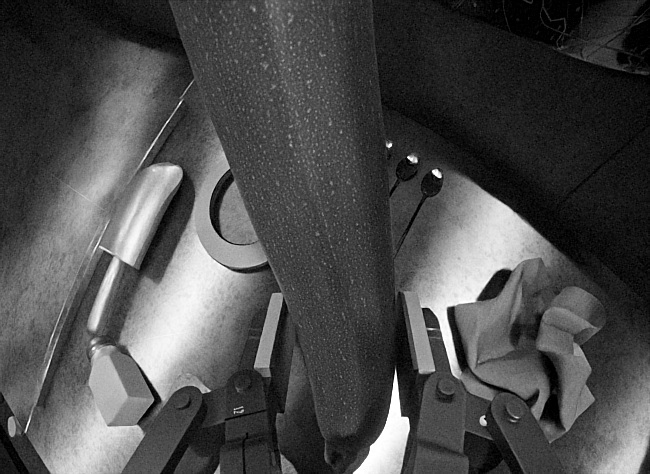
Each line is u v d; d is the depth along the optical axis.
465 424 0.076
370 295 0.085
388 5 0.185
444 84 0.220
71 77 0.371
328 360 0.098
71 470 0.365
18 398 0.390
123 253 0.338
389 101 0.281
